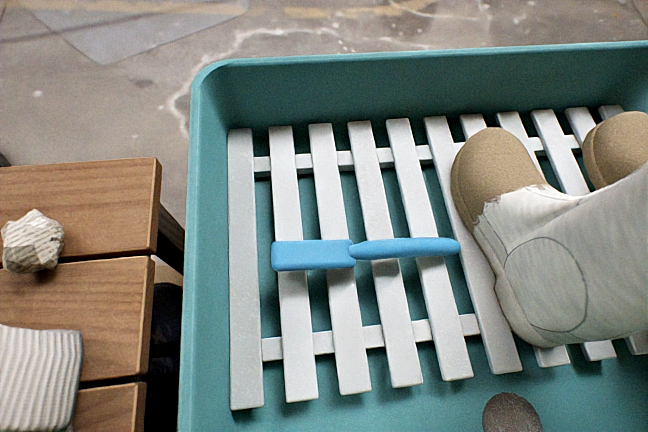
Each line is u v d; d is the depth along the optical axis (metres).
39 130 0.851
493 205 0.392
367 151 0.484
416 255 0.399
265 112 0.486
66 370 0.264
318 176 0.464
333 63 0.430
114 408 0.289
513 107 0.539
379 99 0.491
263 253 0.448
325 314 0.423
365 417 0.382
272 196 0.480
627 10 1.145
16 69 0.919
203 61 0.964
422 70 0.456
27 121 0.859
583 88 0.521
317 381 0.394
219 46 0.989
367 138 0.492
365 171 0.471
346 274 0.415
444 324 0.398
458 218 0.451
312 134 0.490
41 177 0.366
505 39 1.062
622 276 0.243
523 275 0.355
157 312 0.546
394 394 0.393
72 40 0.968
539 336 0.363
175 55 0.967
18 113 0.867
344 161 0.487
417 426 0.382
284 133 0.488
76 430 0.281
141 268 0.335
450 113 0.533
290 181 0.459
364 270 0.446
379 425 0.380
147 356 0.320
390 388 0.395
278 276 0.411
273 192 0.452
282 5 1.068
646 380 0.413
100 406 0.289
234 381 0.364
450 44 1.041
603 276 0.257
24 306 0.316
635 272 0.233
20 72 0.916
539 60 0.465
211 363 0.322
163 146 0.852
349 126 0.499
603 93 0.536
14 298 0.318
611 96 0.540
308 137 0.521
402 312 0.401
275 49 0.996
